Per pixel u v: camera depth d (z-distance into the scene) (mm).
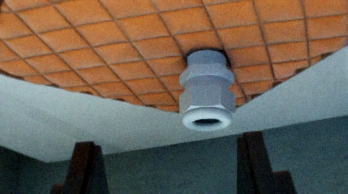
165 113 405
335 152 498
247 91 338
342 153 493
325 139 509
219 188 556
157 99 352
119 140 473
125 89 336
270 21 255
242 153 140
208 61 280
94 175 137
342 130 502
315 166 505
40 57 293
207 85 272
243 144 143
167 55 291
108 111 406
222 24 259
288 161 523
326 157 501
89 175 135
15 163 739
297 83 344
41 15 250
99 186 143
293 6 241
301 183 507
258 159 134
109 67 306
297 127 531
